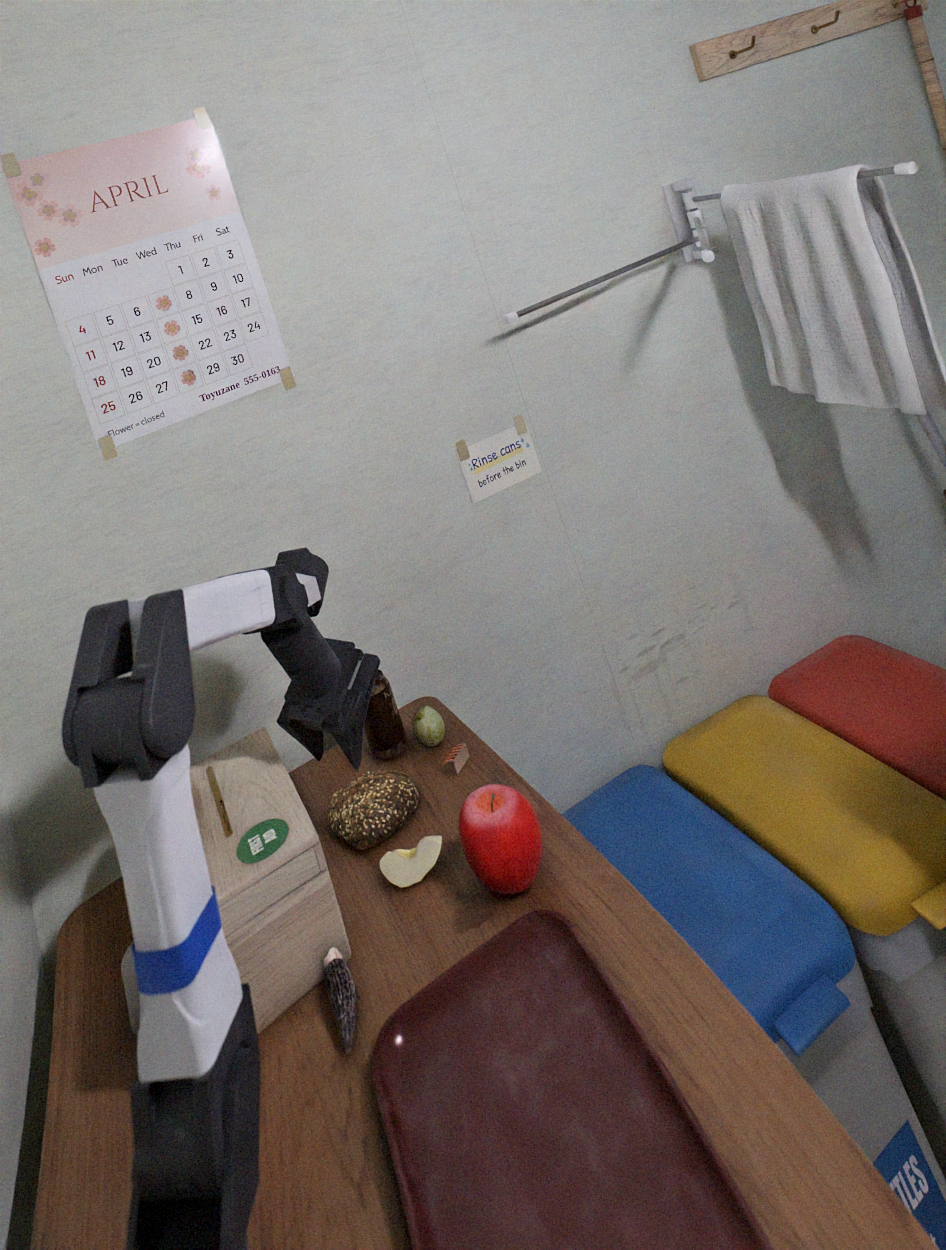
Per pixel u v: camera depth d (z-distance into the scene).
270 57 1.361
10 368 1.200
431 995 0.860
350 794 1.117
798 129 1.738
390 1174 0.786
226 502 1.292
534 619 1.462
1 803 1.132
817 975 1.142
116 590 1.230
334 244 1.378
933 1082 1.217
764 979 1.130
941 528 1.794
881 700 1.468
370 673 1.065
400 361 1.406
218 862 0.951
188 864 0.743
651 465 1.565
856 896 1.195
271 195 1.346
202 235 1.302
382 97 1.425
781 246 1.369
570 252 1.535
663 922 0.878
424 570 1.397
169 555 1.259
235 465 1.300
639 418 1.563
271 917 0.919
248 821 0.997
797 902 1.193
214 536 1.283
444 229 1.450
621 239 1.575
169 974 0.720
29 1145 1.019
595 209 1.559
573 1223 0.728
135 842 0.726
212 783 1.024
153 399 1.262
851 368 1.321
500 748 1.424
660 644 1.546
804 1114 0.750
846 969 1.157
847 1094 1.151
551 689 1.464
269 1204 0.806
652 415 1.573
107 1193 0.869
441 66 1.467
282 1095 0.860
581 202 1.550
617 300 1.563
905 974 1.194
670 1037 0.799
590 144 1.564
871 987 1.231
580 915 0.906
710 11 1.678
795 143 1.733
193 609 0.830
